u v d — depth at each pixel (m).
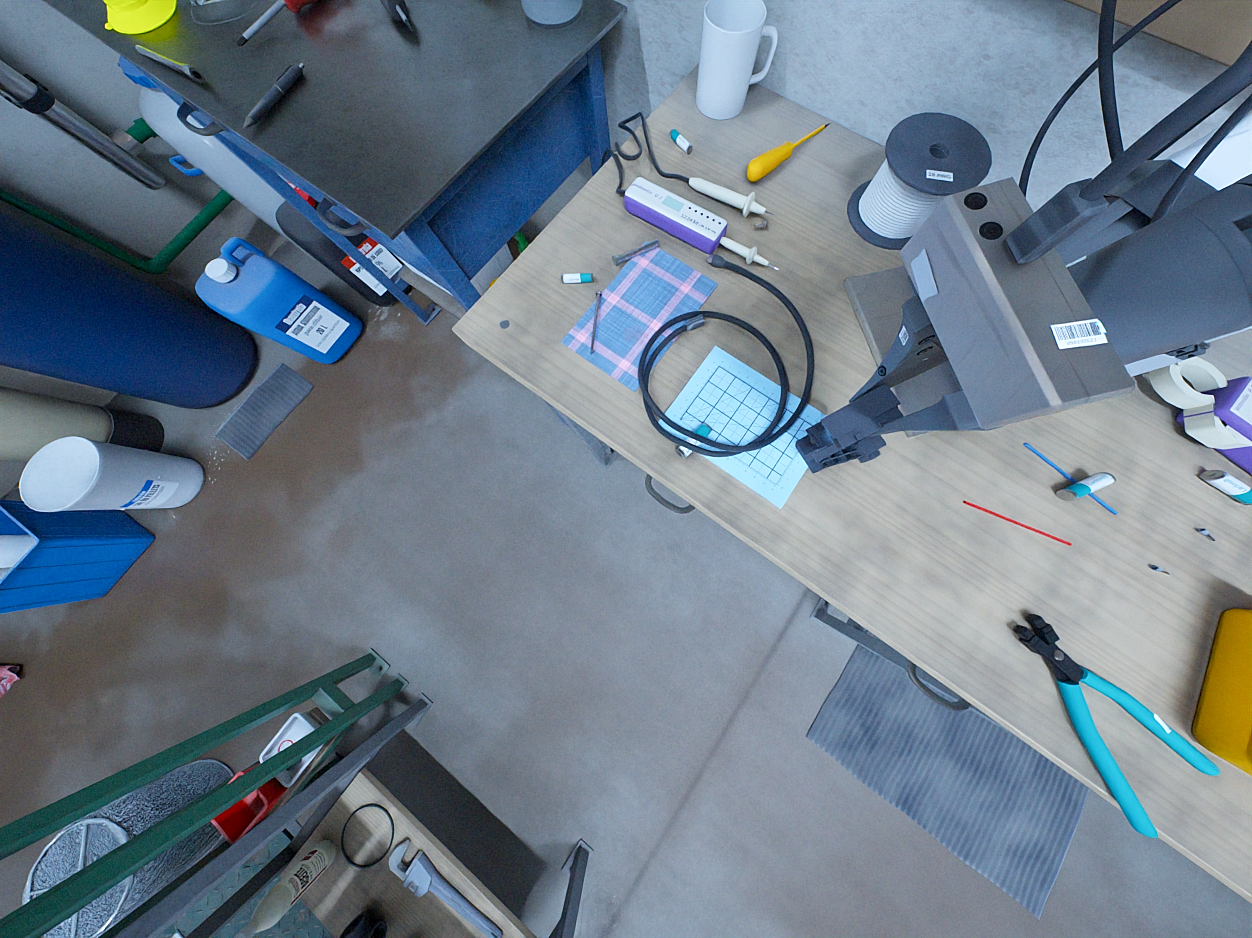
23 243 0.825
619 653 1.088
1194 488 0.330
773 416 0.347
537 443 1.239
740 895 0.954
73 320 0.895
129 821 0.835
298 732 0.857
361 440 1.249
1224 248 0.104
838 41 0.376
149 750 1.045
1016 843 0.968
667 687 1.066
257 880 0.754
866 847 0.974
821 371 0.360
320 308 1.160
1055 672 0.292
